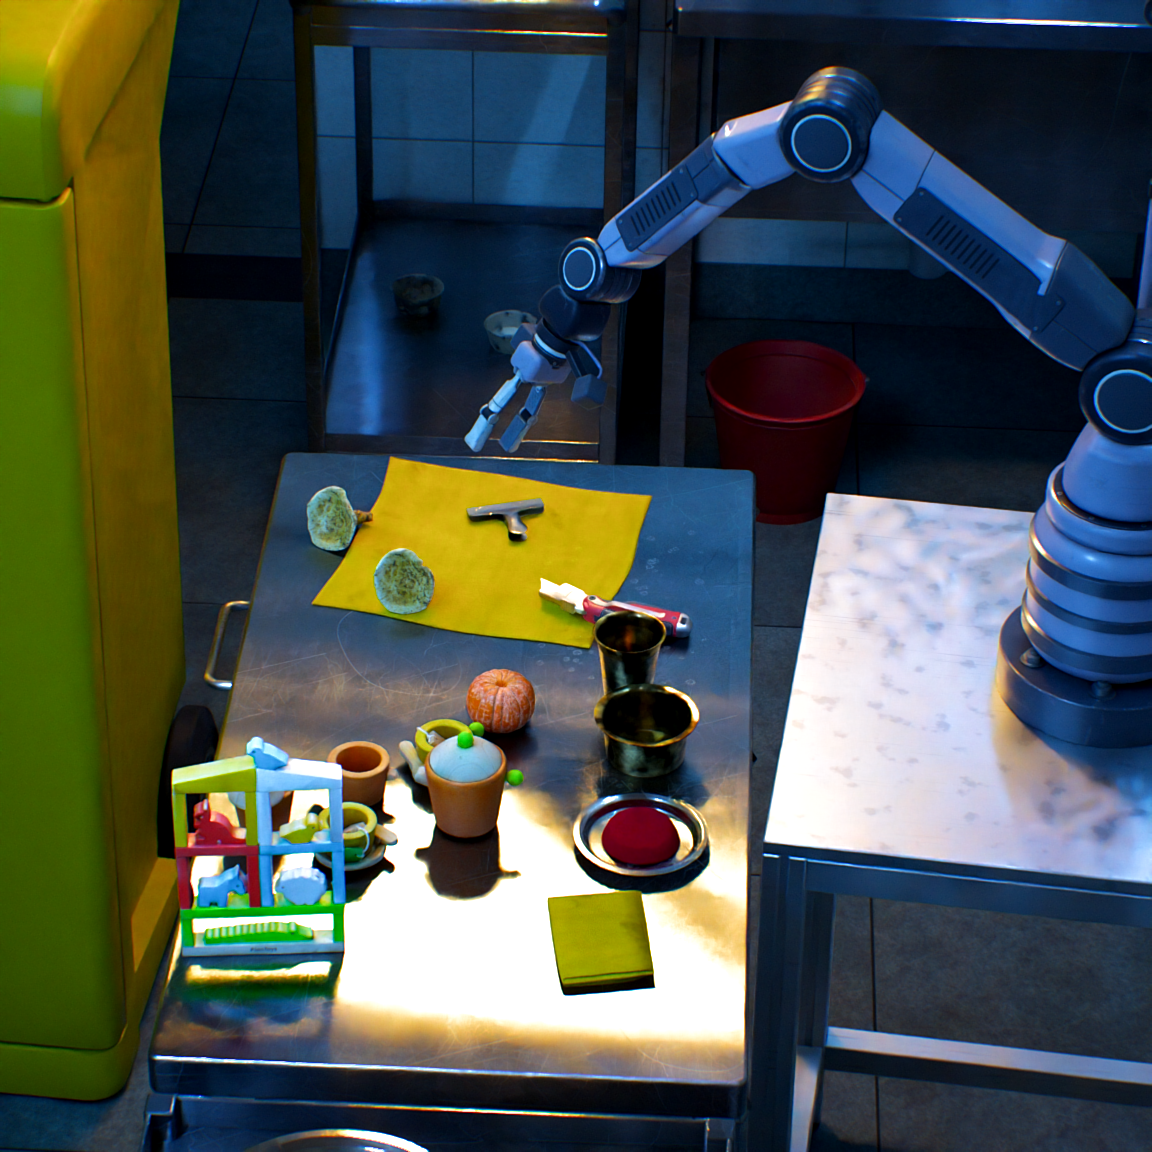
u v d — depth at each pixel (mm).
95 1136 4032
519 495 3585
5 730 3783
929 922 4379
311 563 3477
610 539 3520
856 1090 4120
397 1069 2863
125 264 3804
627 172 5424
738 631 3391
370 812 3083
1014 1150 4040
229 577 4991
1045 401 5437
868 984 4279
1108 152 4745
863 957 4321
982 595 3451
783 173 3104
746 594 3445
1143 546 3154
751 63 4695
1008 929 4371
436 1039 2893
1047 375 5503
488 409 3299
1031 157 4754
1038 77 4687
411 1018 2914
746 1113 4083
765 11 4573
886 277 5580
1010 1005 4251
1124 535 3148
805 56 4685
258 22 6528
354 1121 2818
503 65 5403
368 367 5123
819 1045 3969
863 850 3112
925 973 4298
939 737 3254
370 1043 2887
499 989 2946
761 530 5118
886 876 3125
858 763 3218
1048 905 3115
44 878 3889
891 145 3064
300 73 4598
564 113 5445
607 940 2985
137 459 4030
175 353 5512
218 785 2877
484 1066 2866
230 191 5968
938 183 3068
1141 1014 4242
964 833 3135
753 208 4817
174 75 6336
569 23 4544
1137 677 3229
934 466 5273
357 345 5175
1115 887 3089
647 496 3588
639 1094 2864
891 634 3392
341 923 2966
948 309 5608
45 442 3576
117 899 3954
